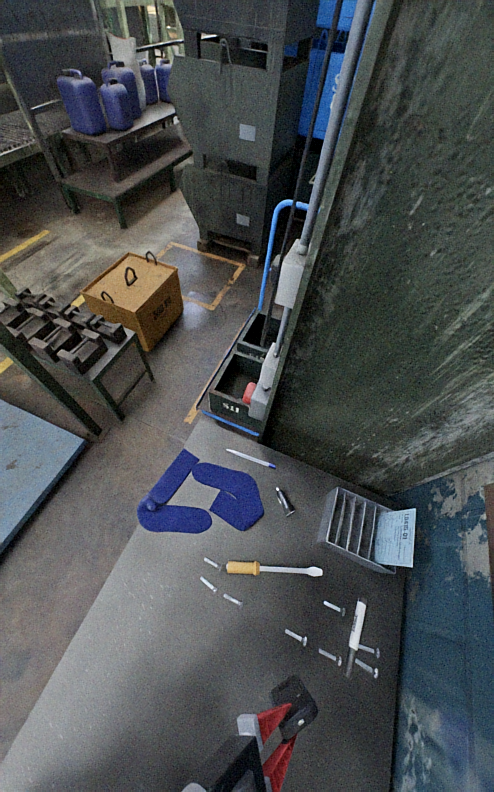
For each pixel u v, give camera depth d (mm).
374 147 319
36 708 457
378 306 469
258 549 602
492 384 498
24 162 3305
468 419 586
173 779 427
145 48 3027
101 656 496
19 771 422
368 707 482
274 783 330
